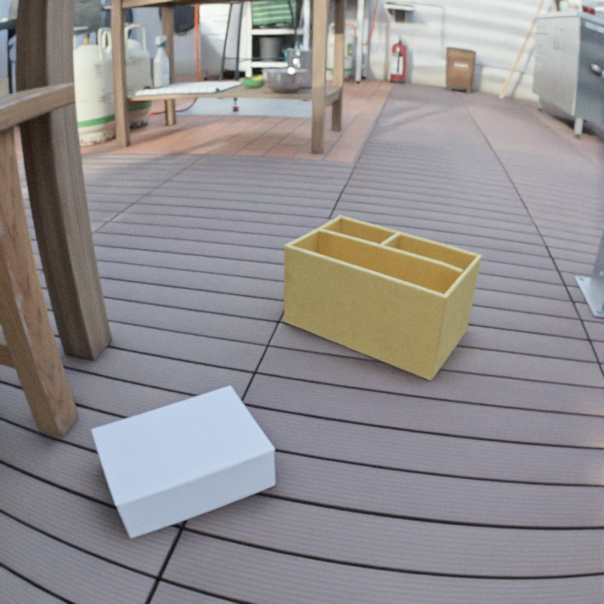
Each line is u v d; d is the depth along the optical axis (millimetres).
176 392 743
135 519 498
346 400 731
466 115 3100
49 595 421
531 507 552
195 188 1565
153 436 565
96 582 451
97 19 3213
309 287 835
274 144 2095
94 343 784
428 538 524
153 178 1670
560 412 704
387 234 905
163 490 500
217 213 1372
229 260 1120
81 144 2177
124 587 452
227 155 1930
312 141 1932
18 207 498
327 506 573
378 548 515
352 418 699
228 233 1251
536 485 582
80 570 461
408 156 1983
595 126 3613
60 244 684
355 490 589
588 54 2492
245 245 1193
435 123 2717
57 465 592
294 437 665
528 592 445
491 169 1893
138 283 1024
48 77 554
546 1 3949
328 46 4328
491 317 935
